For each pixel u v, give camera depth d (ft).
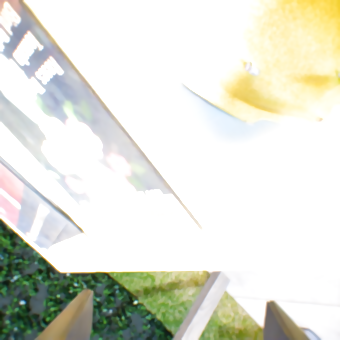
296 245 0.895
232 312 8.155
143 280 10.460
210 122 0.766
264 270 6.165
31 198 1.824
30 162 1.576
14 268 10.590
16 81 1.103
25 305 10.665
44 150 1.356
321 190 0.721
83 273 11.765
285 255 0.953
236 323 8.627
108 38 0.766
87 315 0.348
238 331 8.861
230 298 7.846
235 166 0.819
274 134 0.690
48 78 0.986
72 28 0.809
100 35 0.773
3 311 10.356
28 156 1.538
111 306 11.873
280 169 0.745
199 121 0.784
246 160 0.785
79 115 1.029
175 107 0.796
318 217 0.780
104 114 0.951
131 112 0.902
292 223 0.844
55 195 1.695
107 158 1.113
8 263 10.564
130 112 0.904
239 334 8.879
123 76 0.823
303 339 0.296
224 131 0.761
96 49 0.812
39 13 0.838
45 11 0.821
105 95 0.914
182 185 1.002
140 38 0.714
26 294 10.760
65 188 1.511
